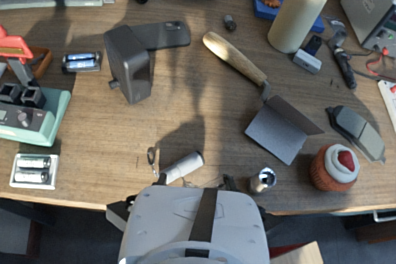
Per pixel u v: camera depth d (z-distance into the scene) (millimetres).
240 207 192
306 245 463
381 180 404
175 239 143
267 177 341
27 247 930
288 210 359
